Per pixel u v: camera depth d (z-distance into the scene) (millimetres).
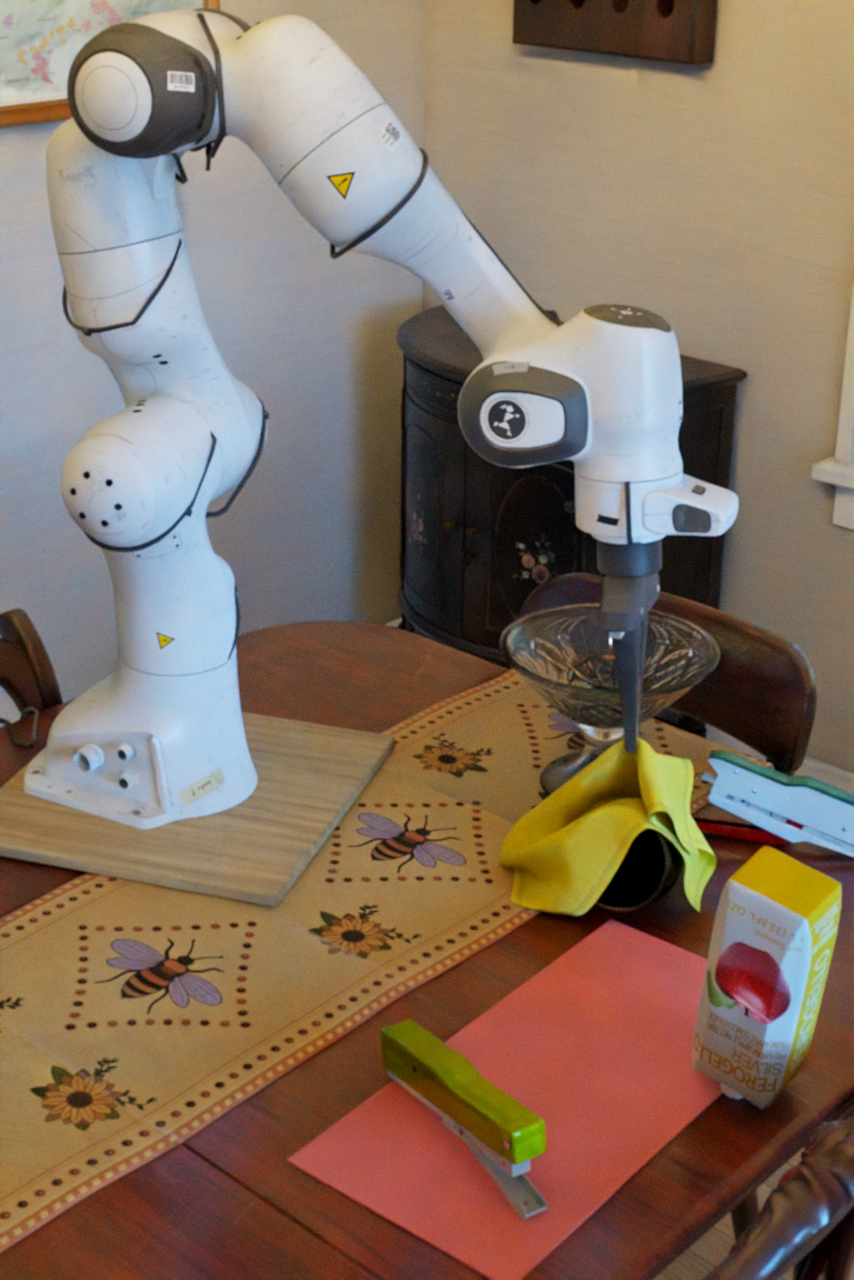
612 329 1469
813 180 2942
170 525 1617
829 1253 1487
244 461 1712
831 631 3171
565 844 1625
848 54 2839
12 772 1870
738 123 3004
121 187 1560
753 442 3166
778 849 1751
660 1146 1358
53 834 1729
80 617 3180
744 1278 1155
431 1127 1374
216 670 1733
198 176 3096
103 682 1791
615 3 3024
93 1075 1426
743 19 2942
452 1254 1254
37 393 2979
